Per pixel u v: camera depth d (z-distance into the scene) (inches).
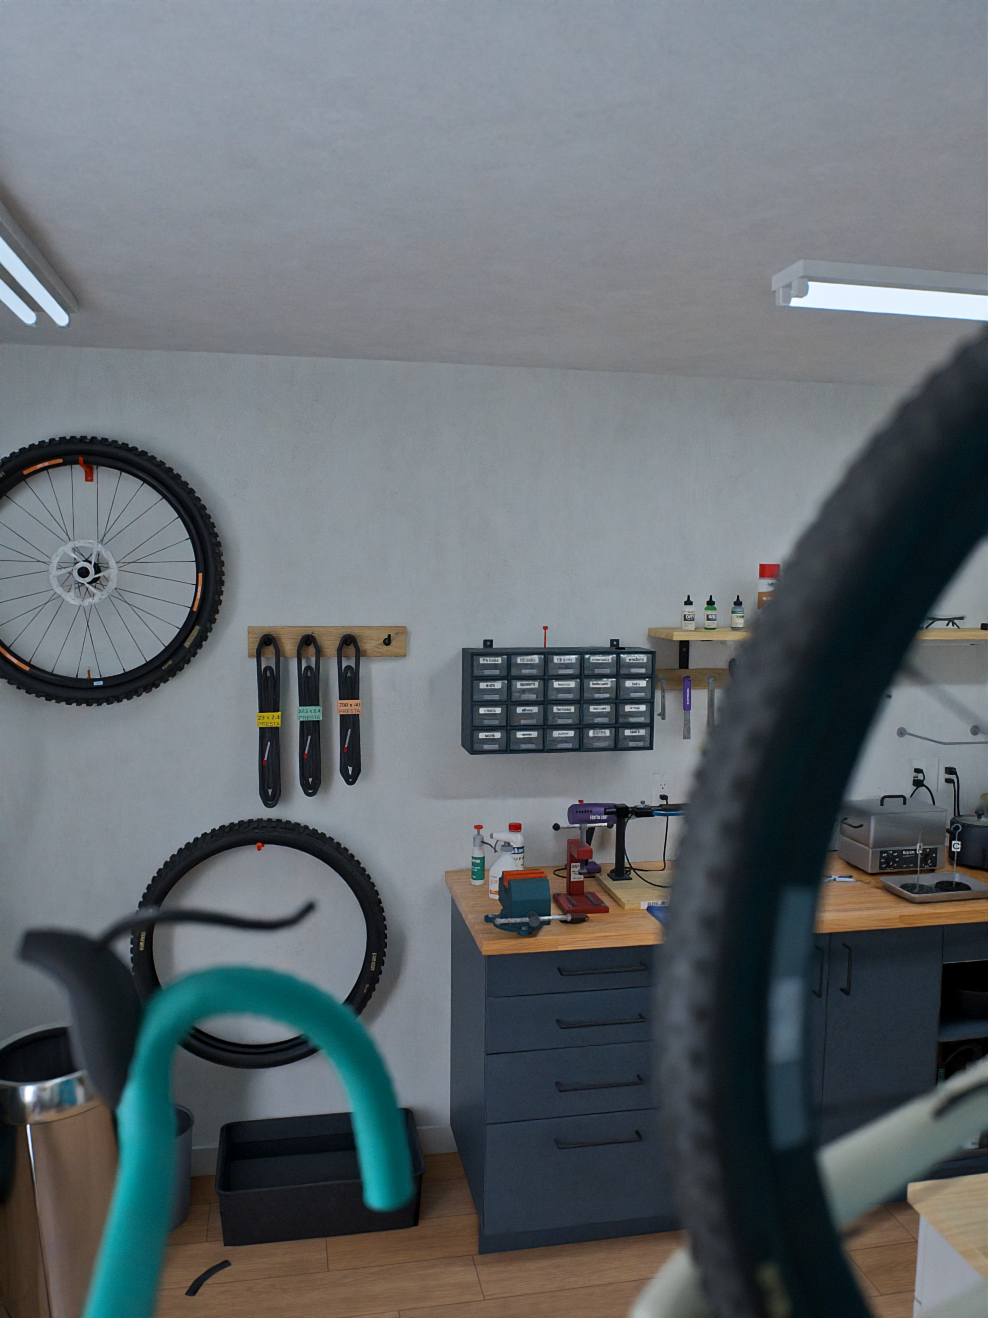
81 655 114.06
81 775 117.62
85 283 87.70
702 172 61.90
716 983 15.71
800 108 52.97
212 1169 124.04
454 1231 114.07
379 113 54.25
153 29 45.63
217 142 58.11
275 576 119.85
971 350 16.22
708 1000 15.74
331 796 123.39
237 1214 110.17
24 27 45.39
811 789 15.97
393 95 52.13
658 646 129.67
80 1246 97.08
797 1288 16.69
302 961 124.48
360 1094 24.71
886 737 137.01
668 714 130.74
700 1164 16.08
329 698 122.31
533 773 127.99
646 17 44.34
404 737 124.46
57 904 118.35
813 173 61.73
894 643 16.09
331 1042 24.25
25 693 115.66
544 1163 107.60
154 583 117.31
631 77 49.90
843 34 45.44
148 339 109.64
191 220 71.47
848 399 131.70
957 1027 118.80
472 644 125.06
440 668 124.56
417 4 43.51
